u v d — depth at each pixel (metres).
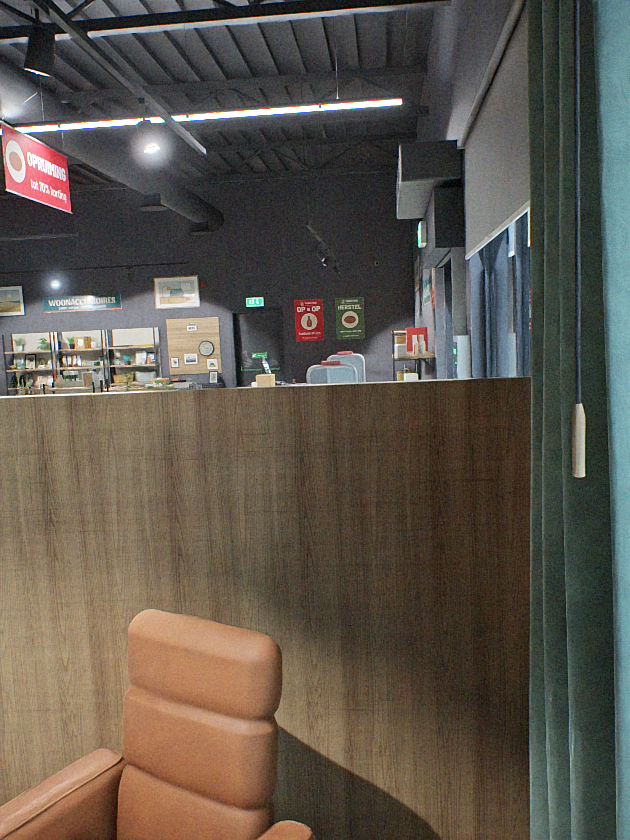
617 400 1.092
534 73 1.475
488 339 4.898
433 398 2.343
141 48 7.572
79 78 8.361
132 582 2.508
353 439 2.381
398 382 2.347
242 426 2.409
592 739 1.319
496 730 2.455
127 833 2.108
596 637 1.295
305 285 14.828
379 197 14.495
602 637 1.295
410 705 2.472
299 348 14.991
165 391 2.419
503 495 2.360
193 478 2.445
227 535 2.458
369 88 9.415
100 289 15.213
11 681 2.593
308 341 14.958
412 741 2.486
